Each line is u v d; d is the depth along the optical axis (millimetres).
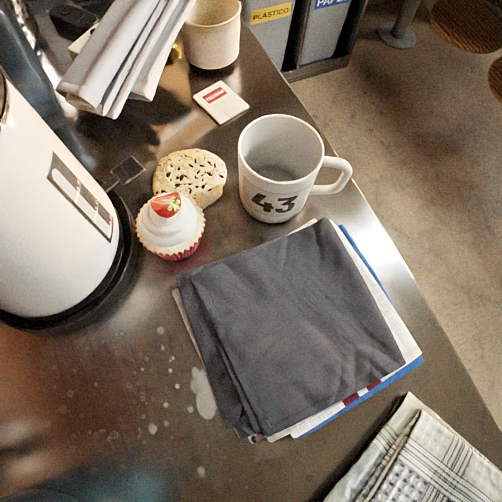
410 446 311
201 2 453
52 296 307
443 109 1655
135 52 384
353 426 338
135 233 389
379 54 1770
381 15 1889
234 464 324
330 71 1705
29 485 310
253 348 345
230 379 343
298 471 323
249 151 384
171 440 330
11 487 308
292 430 327
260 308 359
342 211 419
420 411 327
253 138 371
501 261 1385
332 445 332
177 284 369
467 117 1645
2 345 354
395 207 1453
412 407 330
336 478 321
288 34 1469
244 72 491
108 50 377
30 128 222
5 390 339
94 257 321
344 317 358
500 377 1224
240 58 501
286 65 1665
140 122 456
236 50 473
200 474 320
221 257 395
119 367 352
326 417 334
